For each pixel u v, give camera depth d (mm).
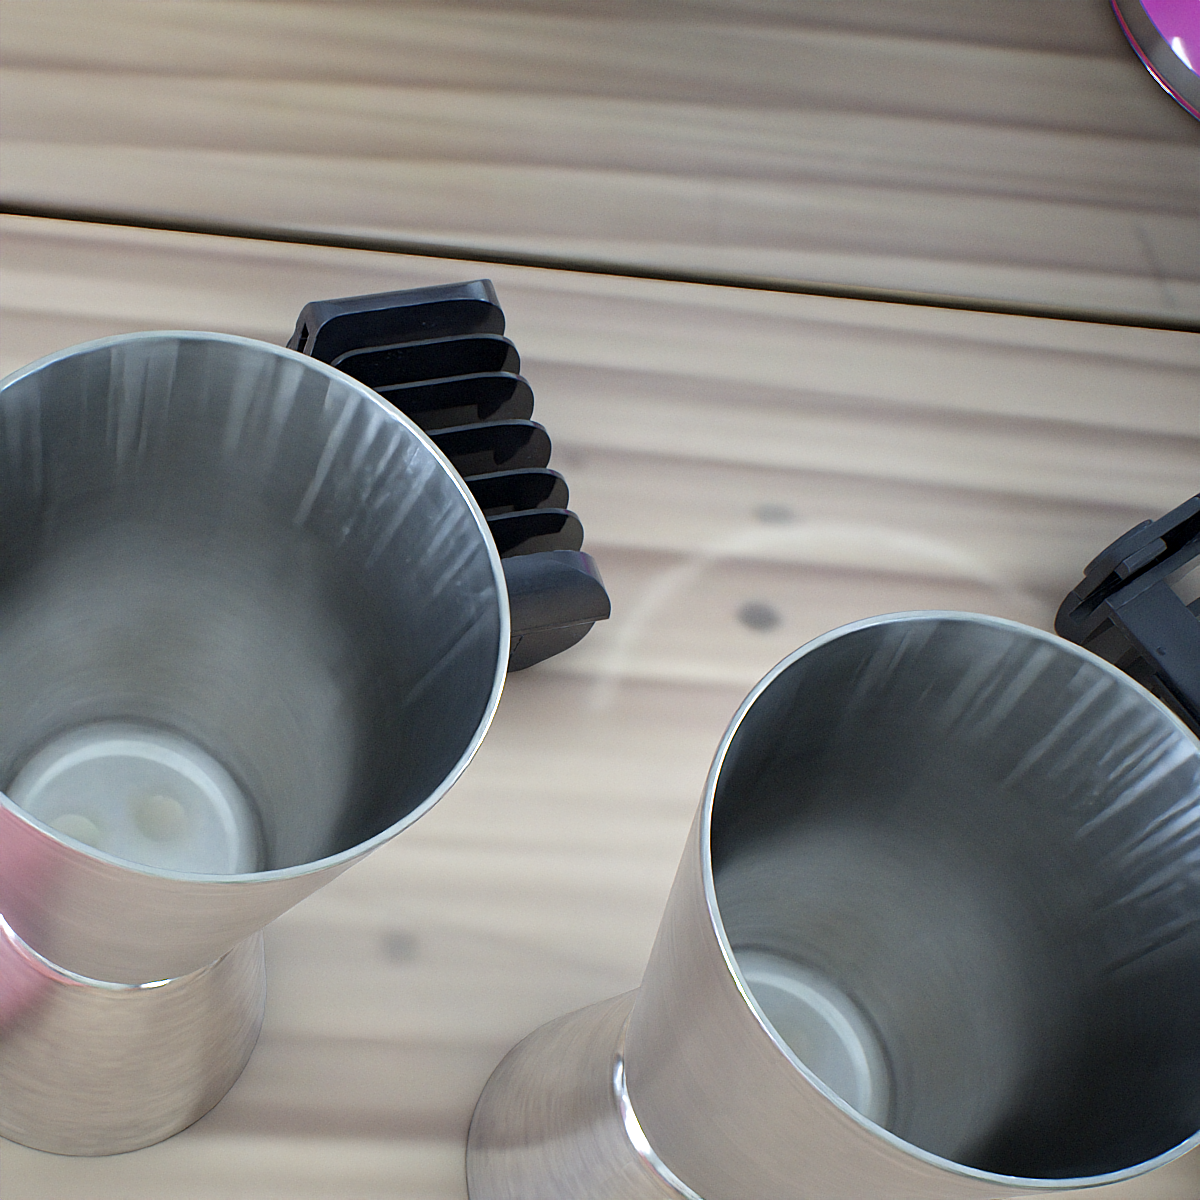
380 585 199
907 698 198
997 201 327
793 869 219
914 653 193
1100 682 192
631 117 321
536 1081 243
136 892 174
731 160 321
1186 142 339
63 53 307
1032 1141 198
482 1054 260
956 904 215
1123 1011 198
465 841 270
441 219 308
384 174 309
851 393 308
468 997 262
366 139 311
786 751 200
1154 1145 178
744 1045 178
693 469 298
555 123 318
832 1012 230
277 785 221
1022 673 194
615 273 312
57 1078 234
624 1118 225
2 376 285
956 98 334
